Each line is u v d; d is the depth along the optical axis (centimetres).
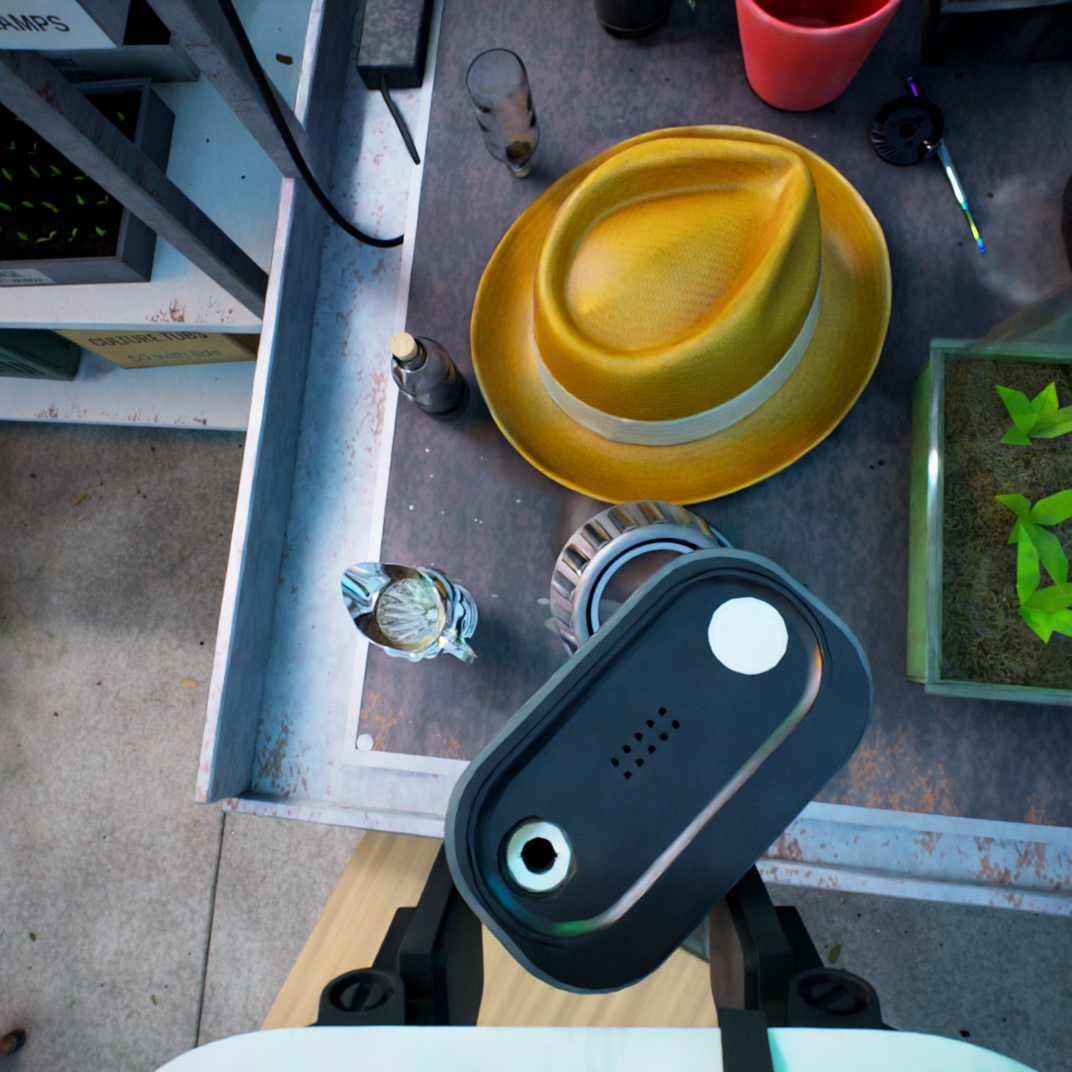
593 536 46.6
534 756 13.9
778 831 13.1
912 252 54.5
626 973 12.7
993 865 48.6
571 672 14.0
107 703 144.1
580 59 60.5
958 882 47.7
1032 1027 115.1
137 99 83.0
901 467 52.3
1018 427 45.6
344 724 55.9
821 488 52.9
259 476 54.5
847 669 13.7
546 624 54.1
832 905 121.5
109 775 141.9
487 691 54.0
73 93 50.5
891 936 119.6
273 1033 8.5
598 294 46.5
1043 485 46.5
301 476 59.4
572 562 46.8
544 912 13.3
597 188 46.6
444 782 54.2
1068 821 47.6
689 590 14.4
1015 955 116.7
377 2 61.9
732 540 53.2
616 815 13.6
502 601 54.8
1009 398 44.9
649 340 46.3
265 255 82.9
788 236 44.1
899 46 57.0
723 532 53.4
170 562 146.6
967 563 46.7
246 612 54.0
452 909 13.4
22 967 138.6
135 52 83.1
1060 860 48.1
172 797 139.5
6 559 151.8
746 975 11.8
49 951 138.4
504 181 59.8
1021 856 48.4
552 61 60.9
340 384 60.1
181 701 142.1
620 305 46.1
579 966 12.8
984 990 116.6
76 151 53.0
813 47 49.1
